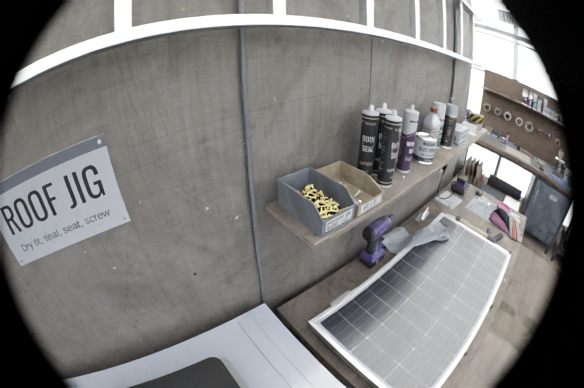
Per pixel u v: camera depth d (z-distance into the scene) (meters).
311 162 0.757
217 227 0.657
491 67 2.603
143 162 0.475
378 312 0.811
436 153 0.980
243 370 0.623
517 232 1.099
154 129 0.461
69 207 0.397
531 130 2.139
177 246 0.607
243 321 0.770
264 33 0.500
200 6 0.393
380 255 1.069
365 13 0.523
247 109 0.547
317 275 1.071
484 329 0.690
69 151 0.361
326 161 0.794
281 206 0.683
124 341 0.610
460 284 0.853
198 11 0.397
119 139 0.424
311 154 0.744
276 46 0.531
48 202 0.360
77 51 0.232
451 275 0.903
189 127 0.505
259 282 0.859
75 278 0.452
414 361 0.619
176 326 0.717
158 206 0.535
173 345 0.747
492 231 1.181
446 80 1.111
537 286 1.525
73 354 0.494
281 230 0.807
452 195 1.524
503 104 2.435
